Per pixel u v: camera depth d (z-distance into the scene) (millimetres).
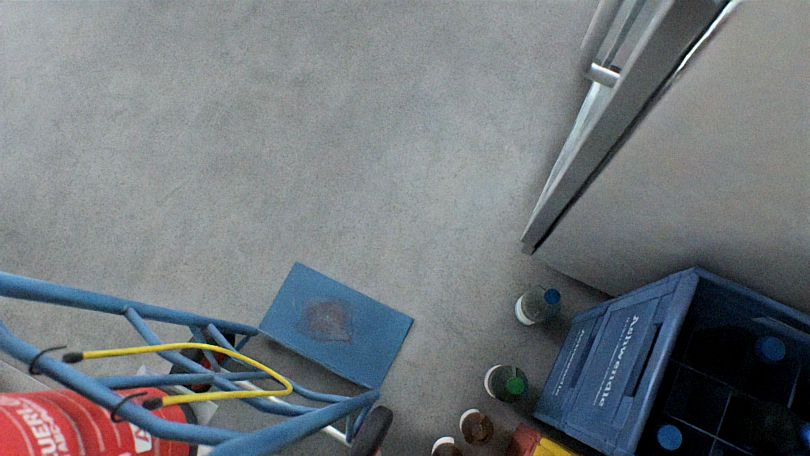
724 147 564
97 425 502
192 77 1526
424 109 1482
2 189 1454
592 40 530
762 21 403
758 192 611
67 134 1491
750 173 585
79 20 1585
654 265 979
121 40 1564
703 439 843
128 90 1521
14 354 479
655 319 755
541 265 1363
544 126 1460
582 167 757
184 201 1431
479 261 1370
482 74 1505
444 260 1373
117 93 1519
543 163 1433
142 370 715
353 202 1418
